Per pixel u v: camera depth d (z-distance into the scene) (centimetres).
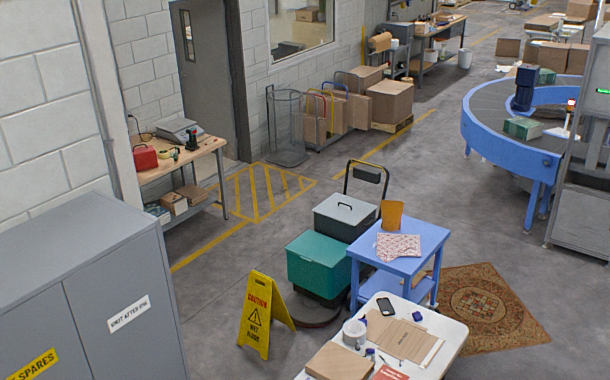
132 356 221.8
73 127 222.1
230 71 612.6
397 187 595.5
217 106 645.1
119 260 201.8
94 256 191.8
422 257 349.1
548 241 480.8
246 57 598.0
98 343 204.7
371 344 290.9
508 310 414.7
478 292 434.8
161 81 511.8
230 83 618.3
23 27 194.0
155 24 487.7
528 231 507.4
